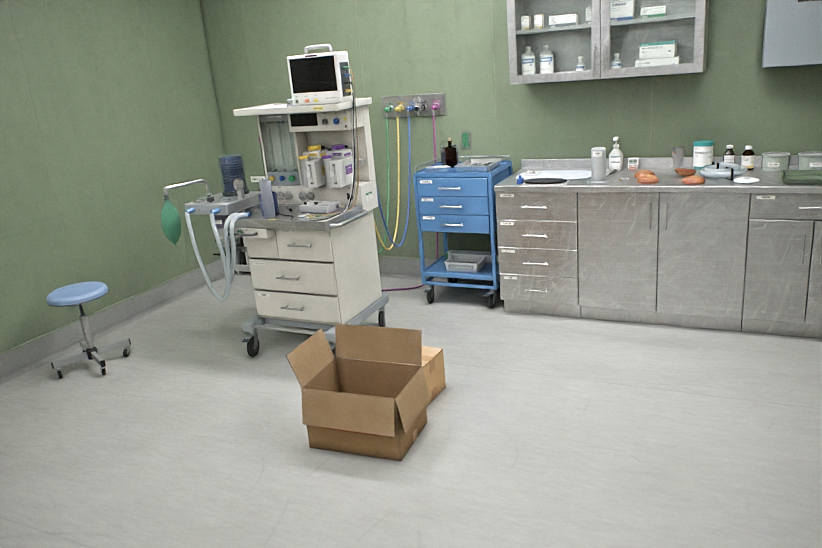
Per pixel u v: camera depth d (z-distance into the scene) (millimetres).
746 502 2467
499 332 4134
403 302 4784
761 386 3249
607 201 3882
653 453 2804
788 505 2432
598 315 4190
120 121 4733
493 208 4304
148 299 5045
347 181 3882
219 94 5544
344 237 3830
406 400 2911
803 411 3009
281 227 3716
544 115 4469
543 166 4555
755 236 3605
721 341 3752
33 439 3363
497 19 4408
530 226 4127
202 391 3712
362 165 3925
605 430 3000
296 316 3960
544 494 2610
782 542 2262
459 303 4669
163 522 2646
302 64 3722
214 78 5516
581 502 2546
